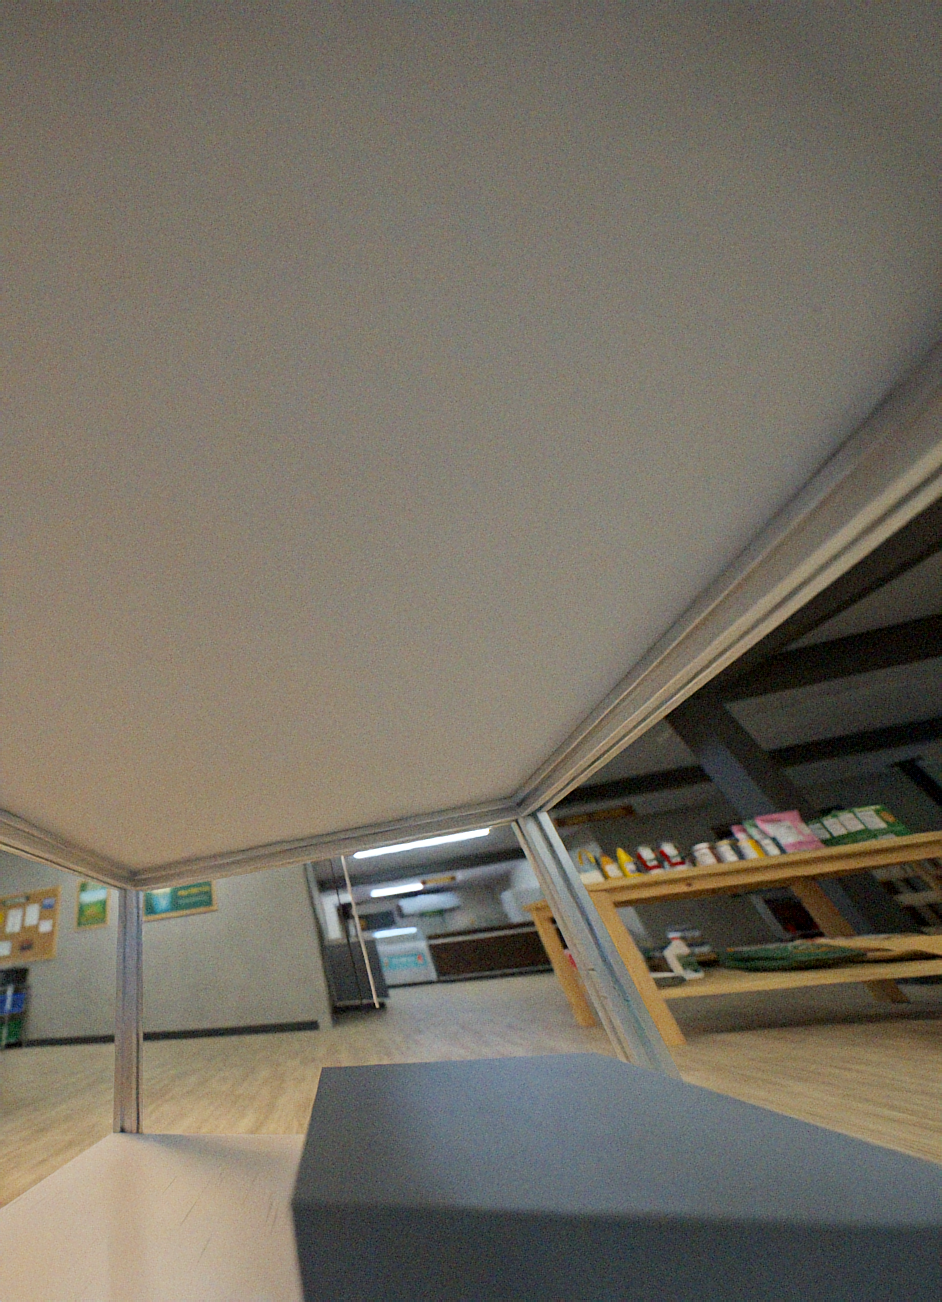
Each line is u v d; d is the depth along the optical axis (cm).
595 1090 28.5
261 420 19.2
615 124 12.6
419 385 18.4
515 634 34.0
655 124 12.7
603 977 55.6
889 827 169.6
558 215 14.2
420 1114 28.2
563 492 23.5
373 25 10.9
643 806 633.2
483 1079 34.4
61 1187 50.2
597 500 24.1
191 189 13.1
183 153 12.5
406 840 74.5
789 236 15.1
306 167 12.9
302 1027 328.5
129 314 15.6
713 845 193.8
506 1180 18.6
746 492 24.3
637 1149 19.8
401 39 11.2
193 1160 54.7
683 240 15.0
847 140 13.2
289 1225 37.9
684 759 475.5
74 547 24.0
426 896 1190.6
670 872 178.5
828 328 17.6
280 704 40.2
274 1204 41.8
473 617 31.9
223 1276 32.0
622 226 14.6
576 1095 28.1
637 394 19.4
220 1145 59.0
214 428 19.3
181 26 10.7
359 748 49.6
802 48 11.7
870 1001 189.0
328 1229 18.0
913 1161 16.0
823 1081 105.1
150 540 24.1
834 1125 82.5
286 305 15.8
